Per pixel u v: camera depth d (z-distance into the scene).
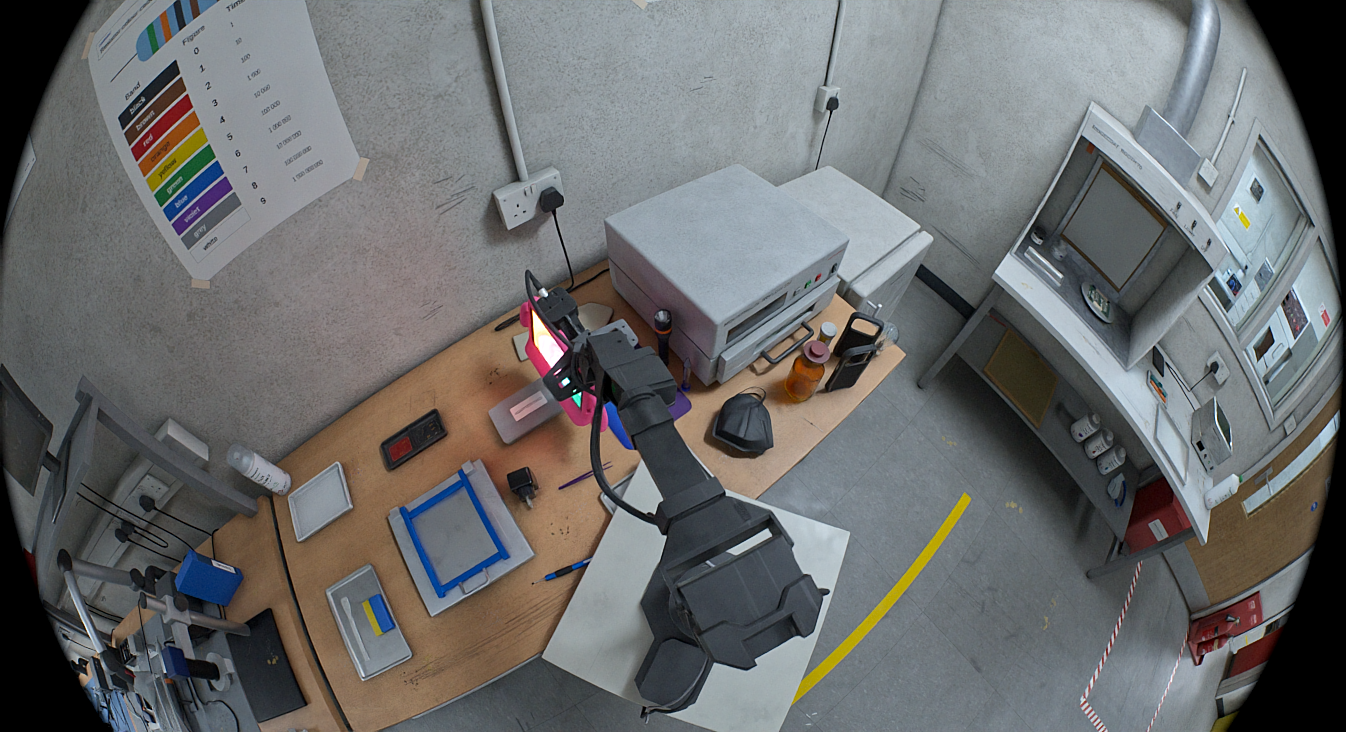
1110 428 1.396
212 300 0.470
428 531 0.713
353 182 0.583
